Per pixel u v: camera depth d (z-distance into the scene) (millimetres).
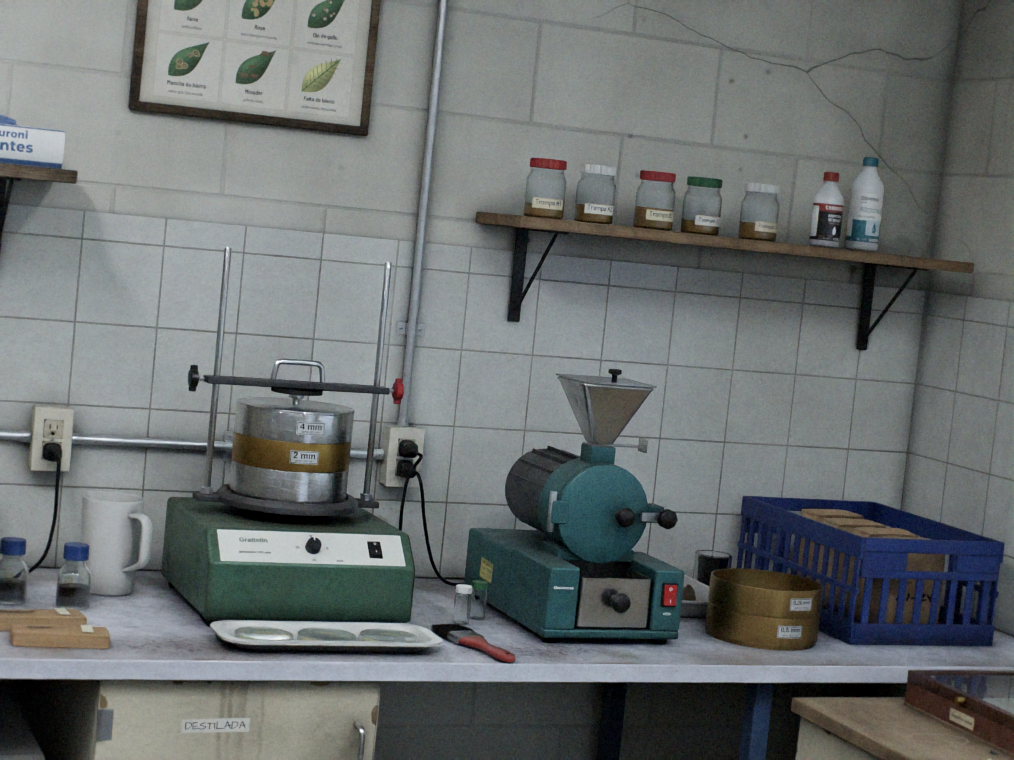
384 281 3426
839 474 4140
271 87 3581
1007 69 3964
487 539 3574
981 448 3959
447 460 3801
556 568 3303
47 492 3517
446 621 3423
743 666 3309
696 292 3964
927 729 3197
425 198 3703
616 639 3417
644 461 3963
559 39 3796
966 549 3650
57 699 3257
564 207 3840
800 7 3986
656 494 3981
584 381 3362
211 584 3162
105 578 3331
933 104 4132
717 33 3922
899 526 4001
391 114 3685
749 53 3954
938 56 4123
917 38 4099
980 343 3984
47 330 3484
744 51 3949
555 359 3863
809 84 4014
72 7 3441
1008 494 3867
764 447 4064
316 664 3021
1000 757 3060
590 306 3879
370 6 3634
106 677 2898
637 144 3884
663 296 3937
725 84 3942
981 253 4010
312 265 3655
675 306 3949
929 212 4158
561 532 3393
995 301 3946
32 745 3074
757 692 3376
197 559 3233
